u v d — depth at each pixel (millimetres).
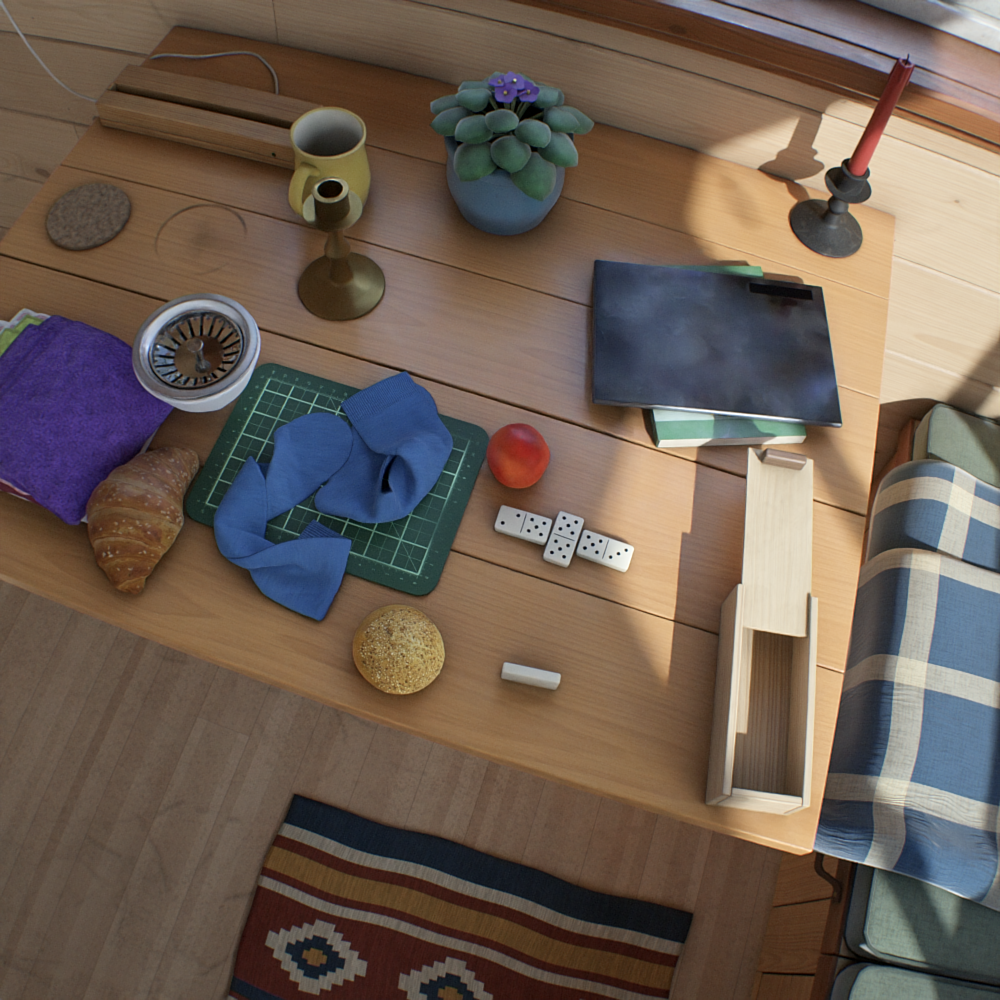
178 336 807
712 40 877
